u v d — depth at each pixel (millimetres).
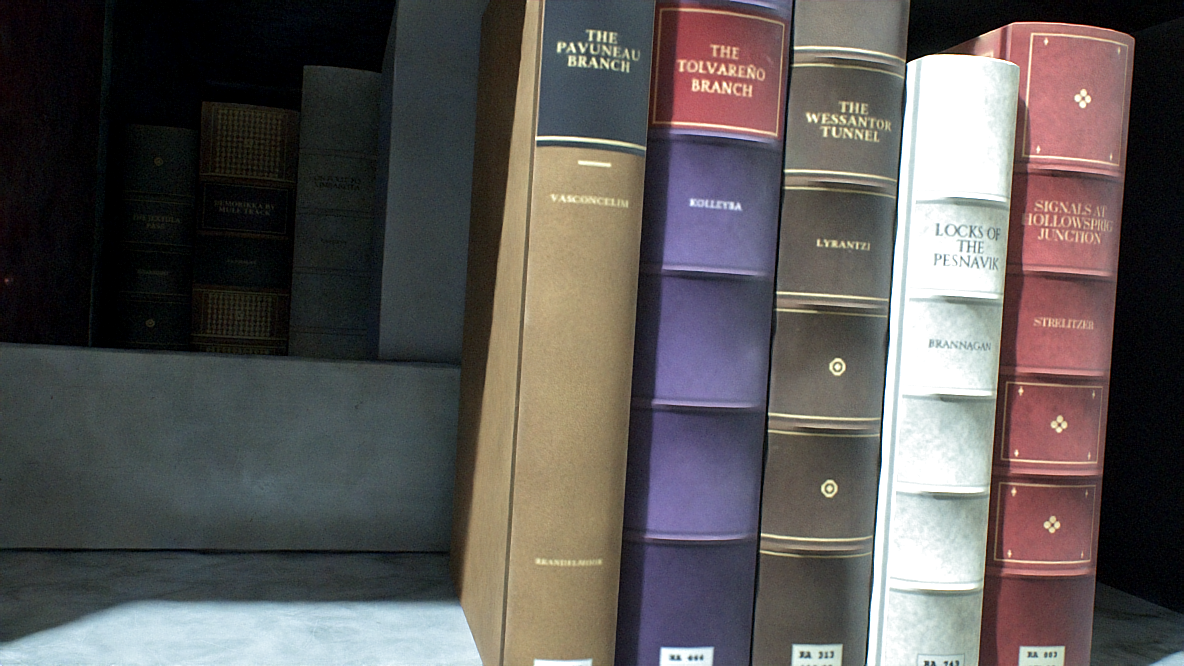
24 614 485
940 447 434
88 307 856
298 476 626
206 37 1181
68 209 778
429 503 643
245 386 617
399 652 464
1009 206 445
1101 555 678
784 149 437
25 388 592
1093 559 469
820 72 433
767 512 439
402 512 639
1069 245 453
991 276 438
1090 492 464
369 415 633
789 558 437
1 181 625
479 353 522
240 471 618
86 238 837
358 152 960
